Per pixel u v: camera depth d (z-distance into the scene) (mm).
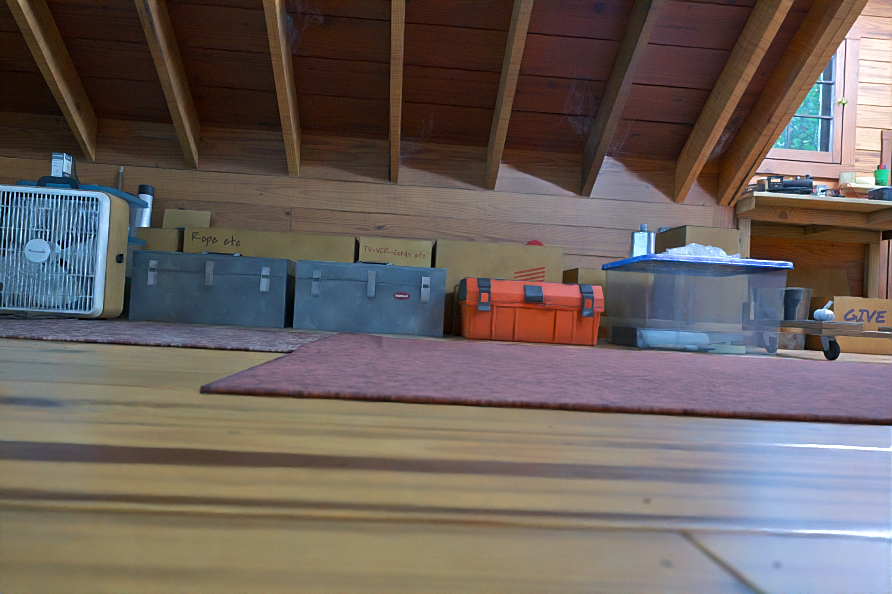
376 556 196
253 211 2898
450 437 392
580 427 458
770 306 3017
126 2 2419
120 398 472
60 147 2847
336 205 2924
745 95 2733
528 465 329
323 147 2926
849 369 1381
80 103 2708
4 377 549
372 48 2566
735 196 2997
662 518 251
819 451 415
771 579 195
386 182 2941
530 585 181
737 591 185
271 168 2907
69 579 168
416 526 225
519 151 2987
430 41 2539
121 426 369
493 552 205
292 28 2499
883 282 3732
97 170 2856
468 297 2013
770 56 2580
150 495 243
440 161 2960
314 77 2679
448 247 2446
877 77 3775
